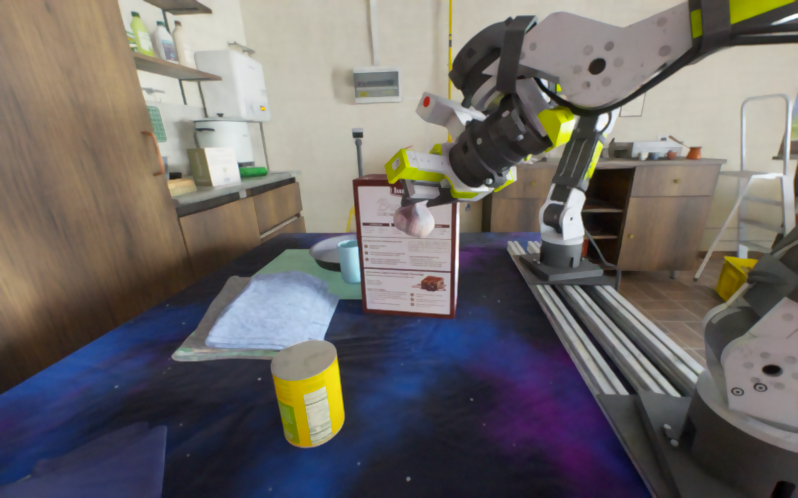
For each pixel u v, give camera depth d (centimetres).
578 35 24.6
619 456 36.8
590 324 60.3
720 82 240.7
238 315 57.9
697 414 30.8
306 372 36.7
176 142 183.6
